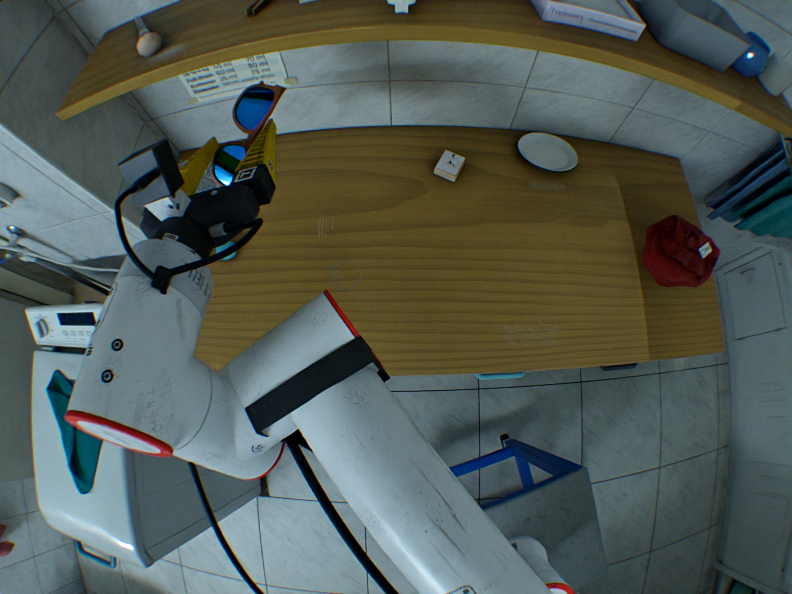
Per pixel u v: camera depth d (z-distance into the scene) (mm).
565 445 1361
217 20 303
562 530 671
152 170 216
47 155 338
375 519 216
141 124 568
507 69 529
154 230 265
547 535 670
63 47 298
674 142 638
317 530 1302
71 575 1098
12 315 1038
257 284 627
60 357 620
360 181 667
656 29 284
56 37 276
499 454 1169
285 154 686
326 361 255
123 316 185
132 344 180
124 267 210
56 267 649
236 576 1242
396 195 659
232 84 535
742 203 687
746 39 228
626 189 664
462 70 542
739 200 663
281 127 682
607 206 654
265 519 1310
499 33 287
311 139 693
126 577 1201
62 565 1066
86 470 558
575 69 502
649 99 529
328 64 524
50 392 574
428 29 289
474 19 289
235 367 264
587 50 288
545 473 1339
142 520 587
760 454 1053
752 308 1214
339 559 1273
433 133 691
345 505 1327
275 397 249
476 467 1161
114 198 527
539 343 598
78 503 541
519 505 689
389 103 633
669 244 520
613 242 637
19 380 1038
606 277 622
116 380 165
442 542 200
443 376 1435
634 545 1233
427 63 529
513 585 187
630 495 1294
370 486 220
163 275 204
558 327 603
